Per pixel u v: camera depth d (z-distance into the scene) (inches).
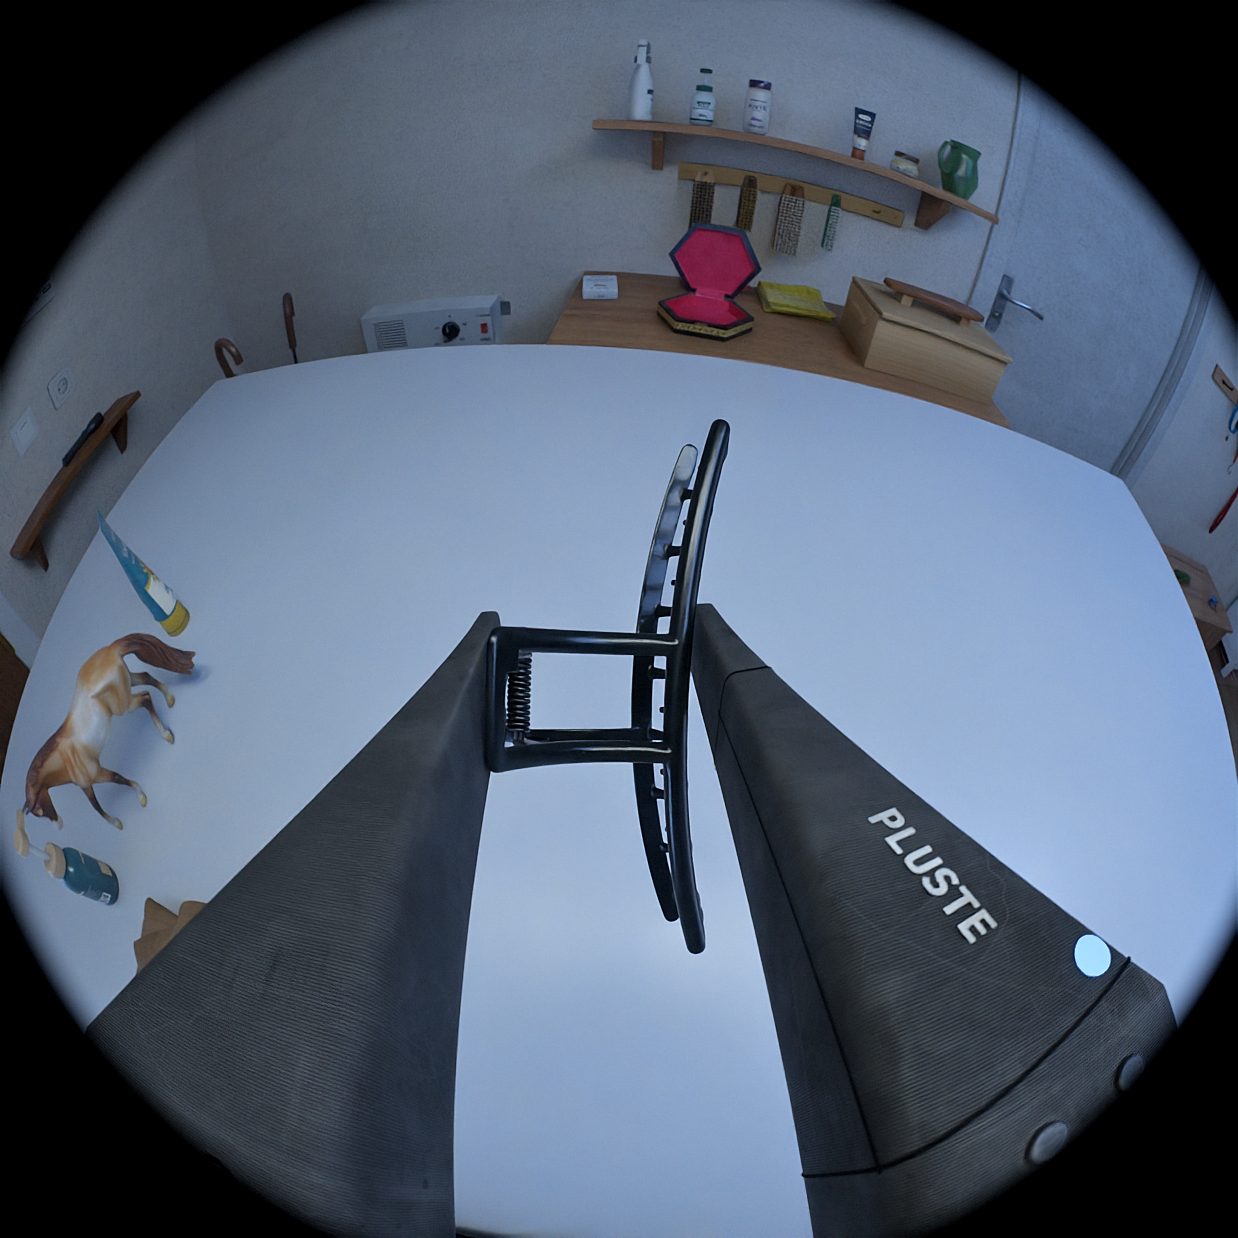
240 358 34.47
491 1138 8.36
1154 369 33.21
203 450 23.32
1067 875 12.37
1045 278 31.99
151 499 21.04
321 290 40.72
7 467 14.78
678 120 27.30
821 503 21.44
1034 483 24.73
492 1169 7.67
